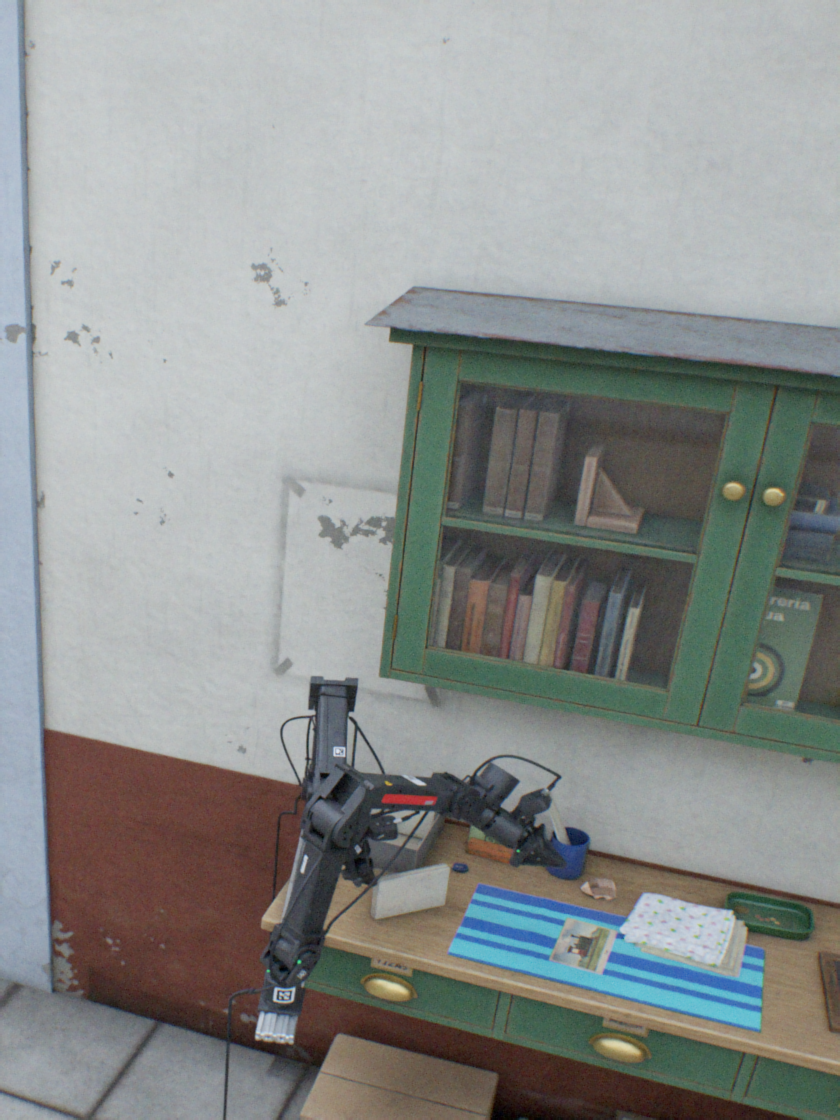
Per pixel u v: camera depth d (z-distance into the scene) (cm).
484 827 213.8
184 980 312.4
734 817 240.7
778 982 218.6
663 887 245.0
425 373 205.6
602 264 208.0
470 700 251.2
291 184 221.3
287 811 260.1
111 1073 303.9
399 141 211.6
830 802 232.4
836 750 206.5
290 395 238.1
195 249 232.8
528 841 209.8
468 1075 277.5
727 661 207.1
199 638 268.7
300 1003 204.7
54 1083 299.9
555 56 197.3
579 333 194.2
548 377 198.6
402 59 205.8
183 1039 316.2
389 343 226.9
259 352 236.8
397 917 233.1
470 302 210.9
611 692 217.0
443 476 211.8
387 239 219.3
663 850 249.3
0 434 263.1
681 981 217.9
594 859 253.5
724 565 200.7
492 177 208.6
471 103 204.9
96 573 271.4
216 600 263.2
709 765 238.2
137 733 285.7
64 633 281.4
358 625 253.4
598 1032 217.5
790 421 187.9
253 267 230.2
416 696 255.3
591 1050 219.7
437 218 214.7
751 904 240.2
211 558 259.4
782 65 186.3
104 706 285.9
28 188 239.9
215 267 232.9
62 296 246.8
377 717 260.7
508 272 214.1
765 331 196.3
